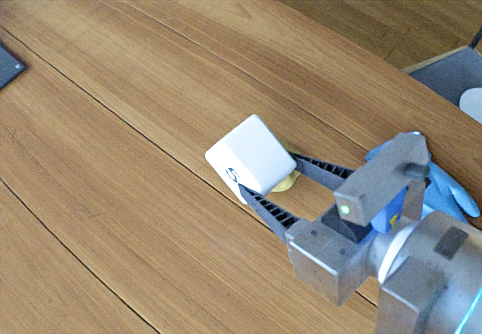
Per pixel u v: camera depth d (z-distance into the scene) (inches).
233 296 19.99
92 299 19.54
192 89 25.93
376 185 11.59
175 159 23.62
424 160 12.85
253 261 20.88
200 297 19.90
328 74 27.04
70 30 28.31
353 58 27.89
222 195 22.58
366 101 26.11
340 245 13.58
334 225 13.88
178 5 29.79
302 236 14.22
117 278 20.13
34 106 24.95
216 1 30.14
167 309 19.54
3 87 25.53
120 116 24.78
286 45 28.14
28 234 20.94
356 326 19.43
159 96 25.58
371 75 27.22
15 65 26.15
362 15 73.79
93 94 25.51
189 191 22.59
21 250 20.49
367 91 26.52
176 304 19.68
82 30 28.31
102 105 25.13
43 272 20.02
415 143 12.47
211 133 24.42
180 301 19.76
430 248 11.73
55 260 20.37
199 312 19.54
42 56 27.04
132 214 21.81
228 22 29.03
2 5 29.82
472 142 25.03
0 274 19.78
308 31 28.95
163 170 23.13
